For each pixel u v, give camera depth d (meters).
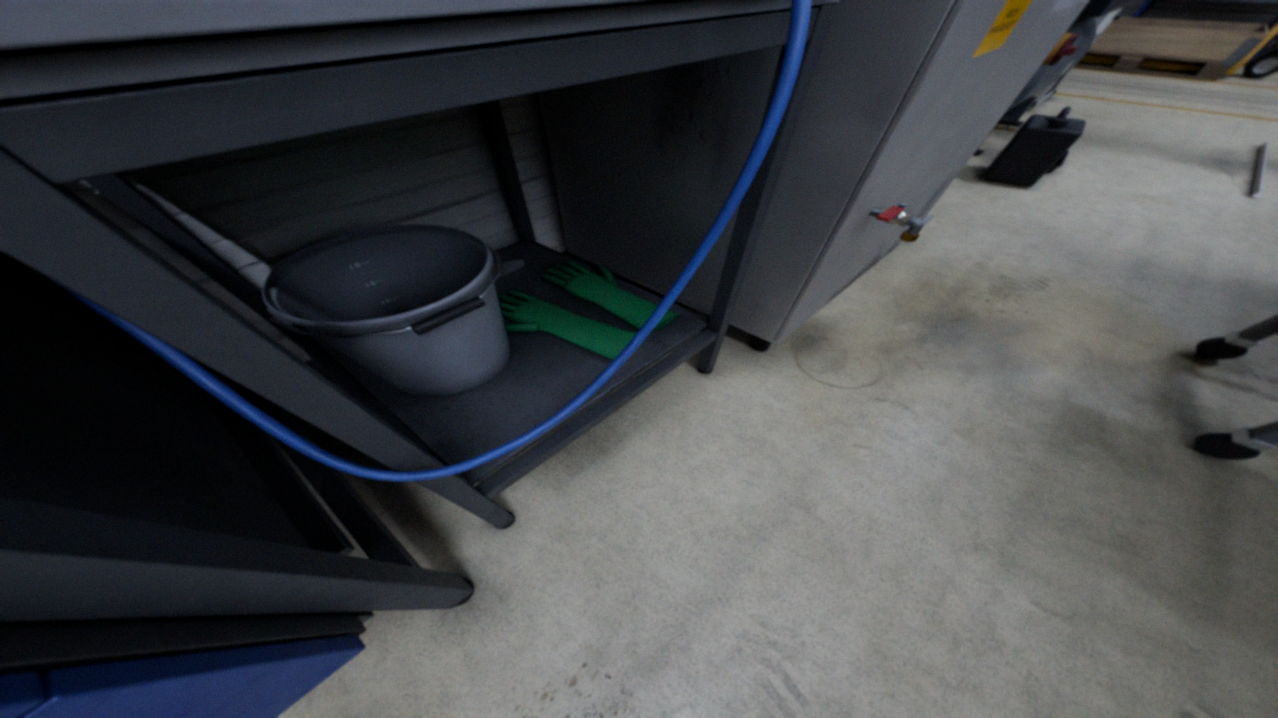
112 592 0.201
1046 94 2.604
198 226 0.632
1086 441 0.826
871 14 0.439
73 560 0.177
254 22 0.143
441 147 0.799
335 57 0.171
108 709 0.198
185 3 0.131
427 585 0.482
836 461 0.794
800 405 0.892
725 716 0.528
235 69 0.154
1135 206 1.597
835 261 0.753
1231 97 2.813
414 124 0.744
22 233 0.146
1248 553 0.672
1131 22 3.631
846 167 0.562
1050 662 0.569
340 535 0.529
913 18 0.421
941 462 0.792
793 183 0.625
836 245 0.677
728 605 0.618
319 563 0.333
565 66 0.243
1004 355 1.003
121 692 0.197
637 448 0.814
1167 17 4.152
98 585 0.193
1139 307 1.140
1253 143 2.129
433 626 0.599
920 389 0.925
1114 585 0.638
